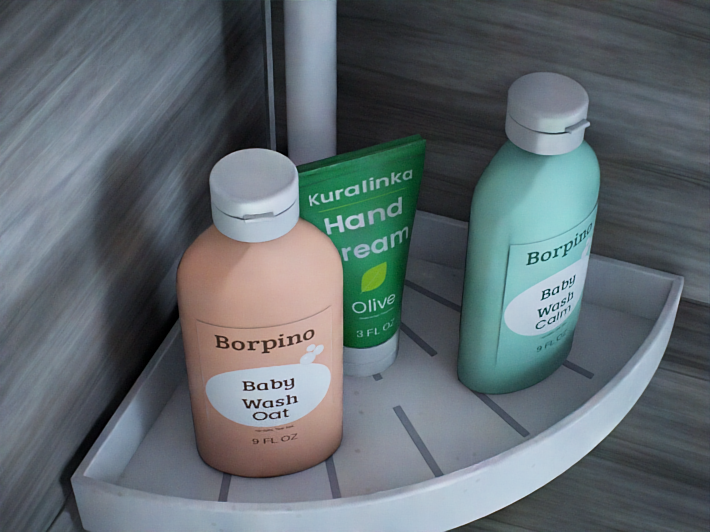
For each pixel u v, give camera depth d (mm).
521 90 537
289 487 583
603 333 660
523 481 576
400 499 542
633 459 760
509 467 560
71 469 559
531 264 568
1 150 440
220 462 582
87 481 544
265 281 506
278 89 676
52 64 459
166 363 608
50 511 548
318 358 543
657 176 621
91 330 547
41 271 491
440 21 611
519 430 610
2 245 457
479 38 609
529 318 592
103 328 558
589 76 599
